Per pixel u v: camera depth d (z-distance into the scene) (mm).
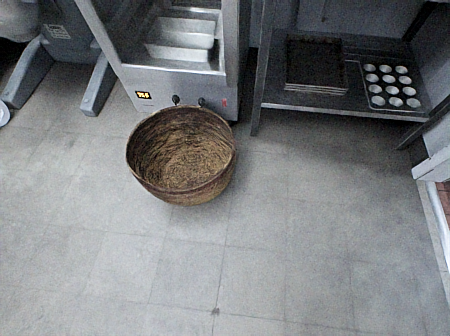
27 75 1236
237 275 866
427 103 969
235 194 1018
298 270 877
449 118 919
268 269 877
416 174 1050
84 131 1165
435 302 833
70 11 1122
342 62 1022
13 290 832
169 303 820
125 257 889
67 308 808
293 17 1166
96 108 1188
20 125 1176
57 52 1334
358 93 990
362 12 1111
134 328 784
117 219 958
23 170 1057
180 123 1005
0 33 918
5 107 1147
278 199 1010
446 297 841
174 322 794
